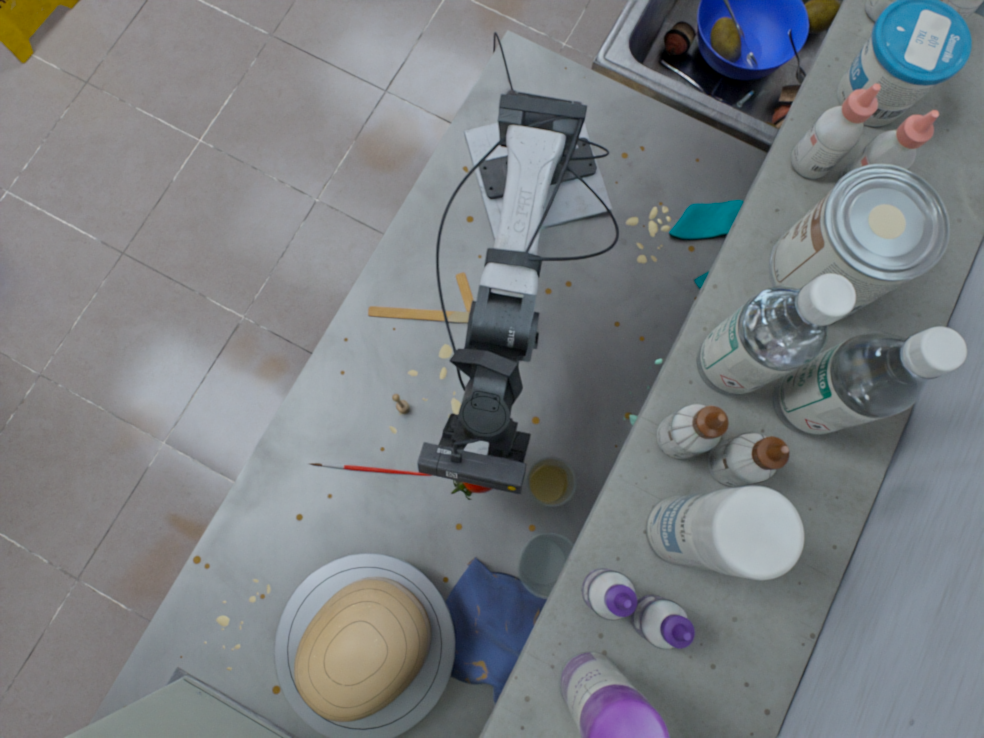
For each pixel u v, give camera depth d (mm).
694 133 1250
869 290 620
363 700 898
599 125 1251
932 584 540
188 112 2184
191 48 2229
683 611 597
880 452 685
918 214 604
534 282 779
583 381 1156
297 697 983
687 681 641
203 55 2224
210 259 2087
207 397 2003
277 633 1000
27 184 2128
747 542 470
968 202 740
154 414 1991
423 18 2261
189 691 999
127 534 1924
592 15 2270
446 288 1186
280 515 1107
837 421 603
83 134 2164
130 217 2111
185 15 2252
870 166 611
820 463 682
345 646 892
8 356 2021
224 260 2087
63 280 2068
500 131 800
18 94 2189
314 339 2041
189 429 1984
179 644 1066
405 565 1021
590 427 1141
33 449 1968
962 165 748
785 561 468
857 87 722
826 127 675
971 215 737
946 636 497
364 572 1018
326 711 911
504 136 818
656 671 642
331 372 1154
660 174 1233
